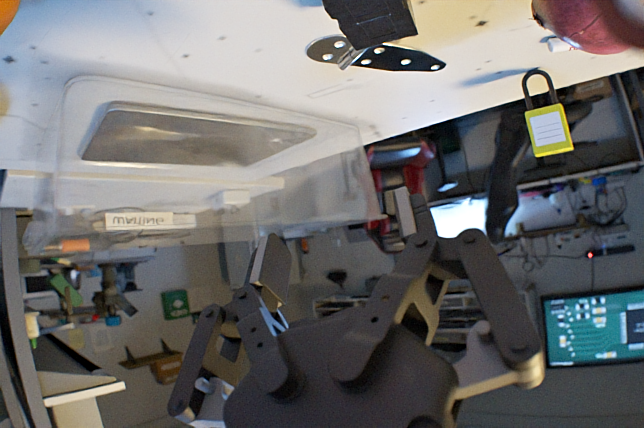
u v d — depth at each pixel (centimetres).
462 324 287.8
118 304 142.9
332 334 12.7
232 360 16.1
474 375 9.8
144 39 21.8
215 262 453.8
